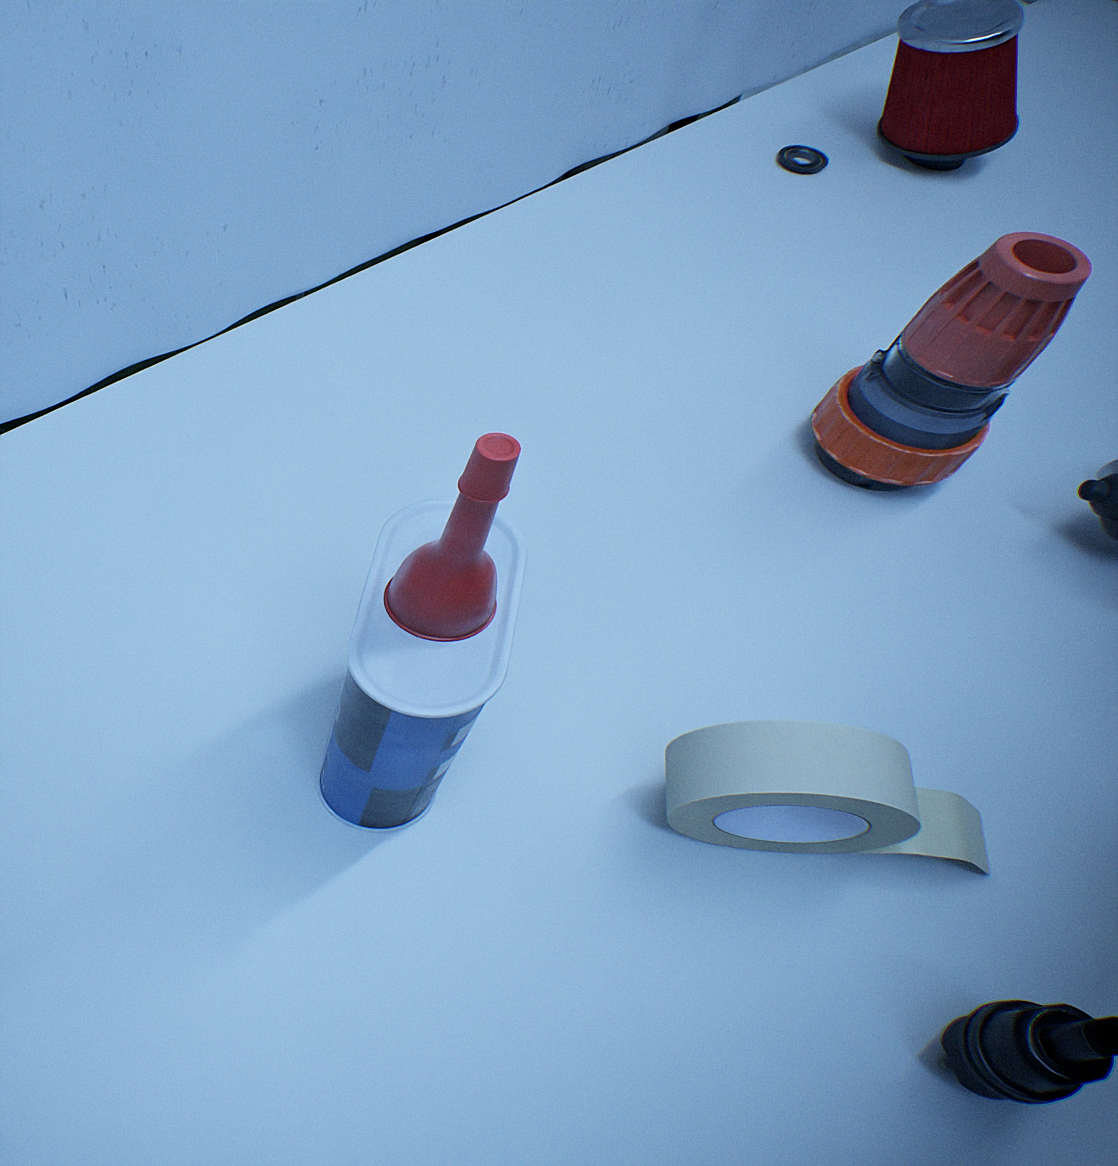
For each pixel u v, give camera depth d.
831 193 0.841
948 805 0.509
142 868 0.504
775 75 0.929
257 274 0.708
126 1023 0.463
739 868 0.512
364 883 0.503
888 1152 0.439
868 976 0.483
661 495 0.650
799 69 0.946
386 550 0.428
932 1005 0.475
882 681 0.576
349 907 0.496
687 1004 0.474
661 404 0.696
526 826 0.522
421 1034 0.463
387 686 0.393
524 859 0.512
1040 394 0.713
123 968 0.477
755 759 0.459
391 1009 0.469
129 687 0.562
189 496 0.639
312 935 0.488
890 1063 0.460
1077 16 1.036
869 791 0.445
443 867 0.509
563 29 0.697
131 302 0.656
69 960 0.478
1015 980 0.483
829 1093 0.452
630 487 0.653
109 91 0.526
